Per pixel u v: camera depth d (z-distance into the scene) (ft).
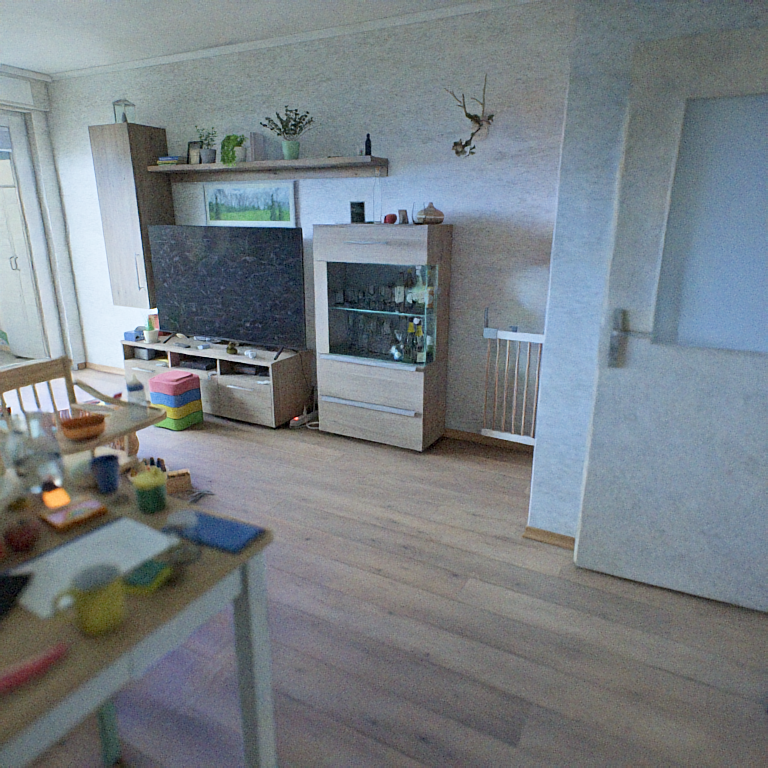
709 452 7.003
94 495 4.958
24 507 4.738
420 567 8.103
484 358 12.068
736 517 7.073
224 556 4.071
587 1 6.774
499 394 12.112
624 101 6.842
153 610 3.519
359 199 12.526
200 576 3.846
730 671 6.319
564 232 7.522
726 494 7.050
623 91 6.822
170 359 14.403
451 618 7.084
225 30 11.992
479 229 11.428
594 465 7.628
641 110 6.377
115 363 18.008
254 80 13.034
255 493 10.249
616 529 7.734
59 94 16.132
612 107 6.915
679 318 6.807
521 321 11.491
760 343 6.539
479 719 5.681
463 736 5.498
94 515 4.566
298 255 12.436
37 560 4.003
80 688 3.209
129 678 3.507
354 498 10.076
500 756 5.302
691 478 7.168
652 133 6.390
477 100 10.550
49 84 16.219
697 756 5.334
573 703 5.877
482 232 11.414
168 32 12.176
